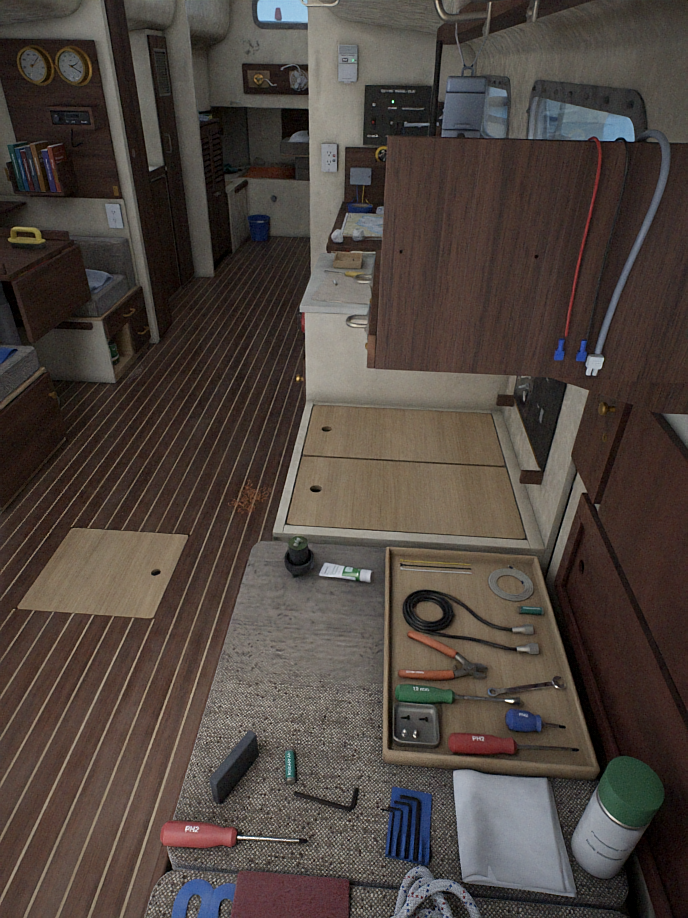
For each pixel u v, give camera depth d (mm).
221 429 2665
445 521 1413
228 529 2096
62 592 1837
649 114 854
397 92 2636
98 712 1501
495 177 562
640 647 831
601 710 956
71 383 3022
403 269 617
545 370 667
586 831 773
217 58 4976
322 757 927
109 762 1395
